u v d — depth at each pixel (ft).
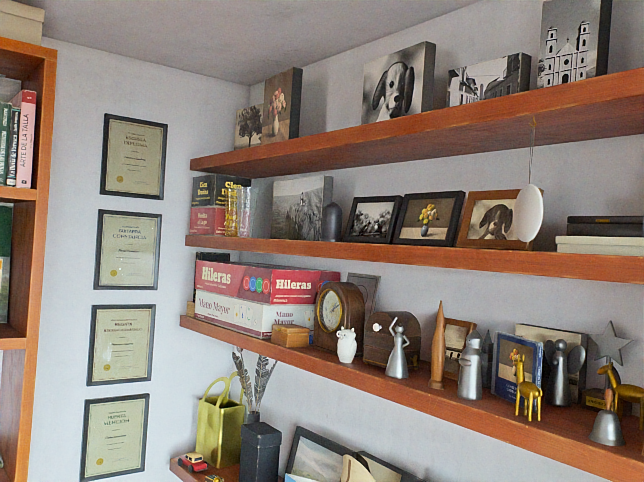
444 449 4.906
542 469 4.195
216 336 6.365
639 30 3.833
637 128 3.630
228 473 6.789
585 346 3.938
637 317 3.734
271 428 6.367
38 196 5.453
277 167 6.418
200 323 6.696
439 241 4.361
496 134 4.031
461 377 3.861
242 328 6.007
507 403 3.790
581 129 3.738
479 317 4.694
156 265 7.190
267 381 6.894
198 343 7.593
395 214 4.864
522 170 4.456
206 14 5.519
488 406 3.679
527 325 4.230
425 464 5.063
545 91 3.337
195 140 7.493
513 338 3.835
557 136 3.983
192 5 5.333
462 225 4.233
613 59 3.954
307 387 6.488
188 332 7.511
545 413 3.607
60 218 6.615
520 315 4.399
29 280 5.482
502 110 3.560
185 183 7.432
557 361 3.837
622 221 3.357
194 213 7.073
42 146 5.462
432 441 5.014
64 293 6.661
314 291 5.910
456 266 3.772
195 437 7.608
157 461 7.332
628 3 3.901
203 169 7.025
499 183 4.614
